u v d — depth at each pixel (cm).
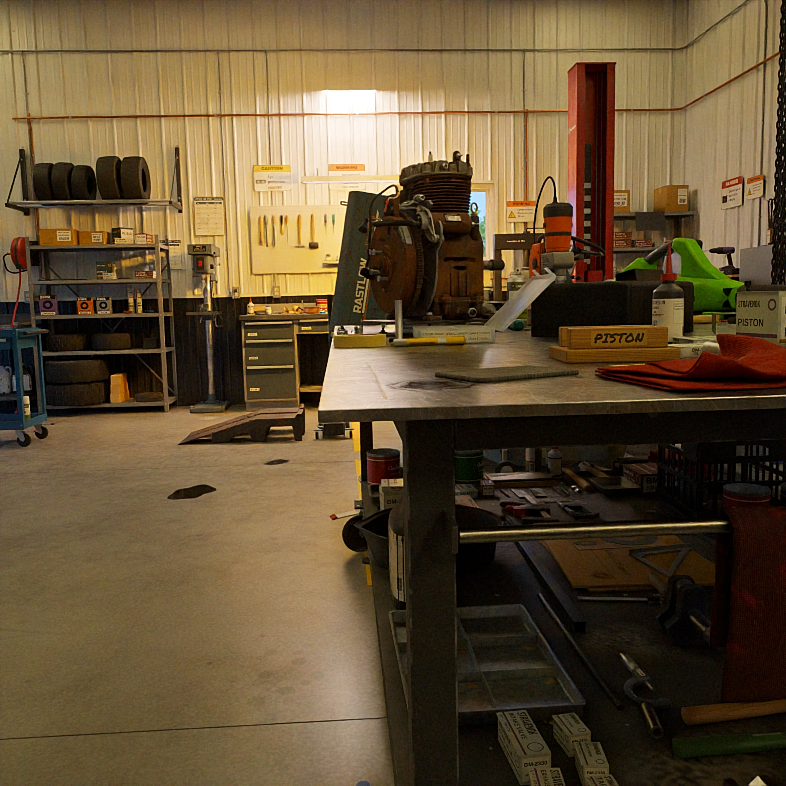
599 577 187.0
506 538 73.5
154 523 352.6
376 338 157.7
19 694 198.4
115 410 745.9
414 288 197.2
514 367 96.8
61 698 195.9
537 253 289.5
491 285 773.7
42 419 587.0
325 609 248.9
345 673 205.6
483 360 115.8
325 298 766.2
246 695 195.2
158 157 740.7
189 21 728.0
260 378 708.4
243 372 769.2
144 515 366.6
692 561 196.7
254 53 733.6
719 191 698.0
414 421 77.4
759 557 73.8
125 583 276.6
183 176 744.2
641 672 138.3
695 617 149.0
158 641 228.0
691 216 753.4
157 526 347.6
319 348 771.6
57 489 423.7
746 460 231.6
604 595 179.8
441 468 78.2
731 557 77.7
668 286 133.8
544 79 755.5
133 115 731.3
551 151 764.0
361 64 742.8
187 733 178.5
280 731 178.4
